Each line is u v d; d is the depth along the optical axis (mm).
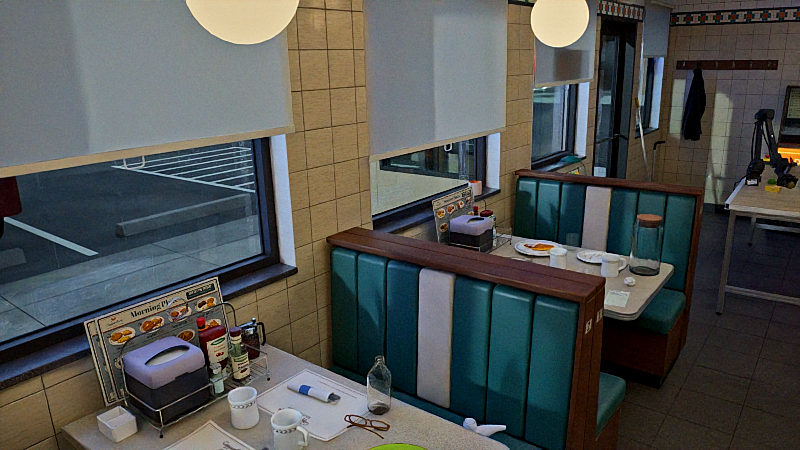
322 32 2255
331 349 2587
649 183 3225
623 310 2318
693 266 3164
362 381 2397
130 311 1724
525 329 1897
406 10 2608
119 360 1697
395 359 2291
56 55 1491
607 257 2718
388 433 1592
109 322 1676
